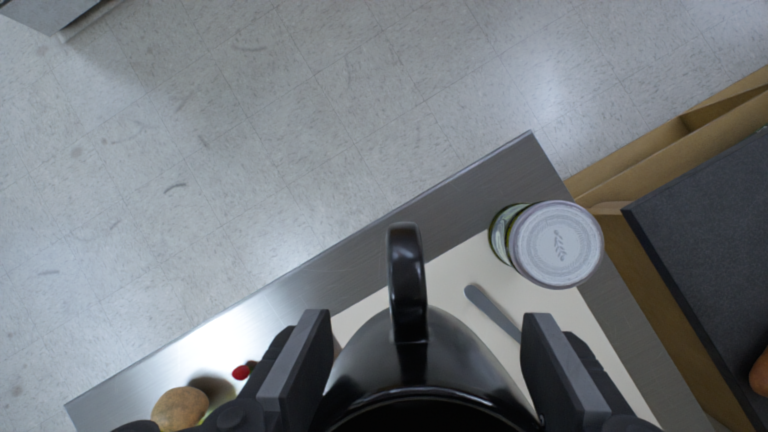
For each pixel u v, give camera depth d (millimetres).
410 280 99
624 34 1202
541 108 1230
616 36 1205
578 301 346
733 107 912
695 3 1180
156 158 1368
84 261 1402
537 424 88
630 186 800
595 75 1212
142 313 1381
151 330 1378
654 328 624
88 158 1395
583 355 89
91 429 401
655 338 343
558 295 348
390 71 1279
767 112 772
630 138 1204
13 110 1424
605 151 1212
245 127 1333
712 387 546
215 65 1341
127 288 1385
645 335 343
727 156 459
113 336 1393
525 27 1232
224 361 385
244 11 1328
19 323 1432
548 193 351
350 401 87
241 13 1329
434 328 125
